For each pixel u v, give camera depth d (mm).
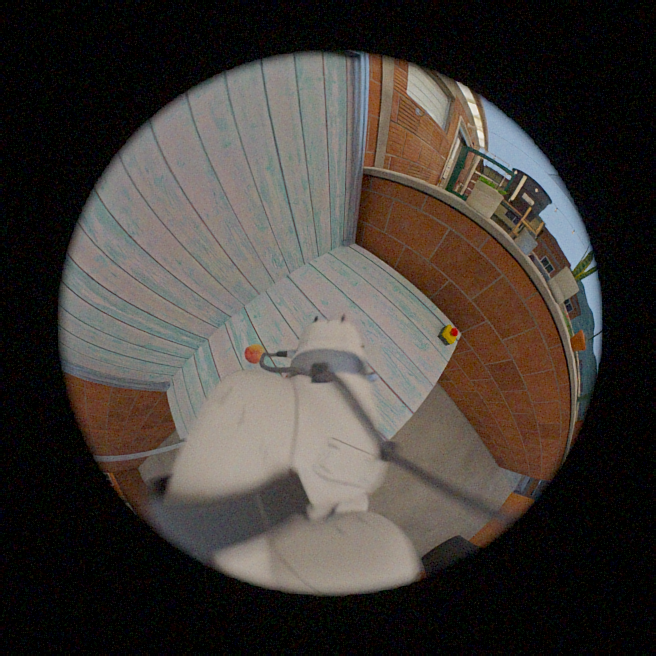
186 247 224
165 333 304
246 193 241
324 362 86
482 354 478
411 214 432
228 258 365
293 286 617
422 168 532
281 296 597
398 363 455
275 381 59
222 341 514
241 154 135
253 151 145
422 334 495
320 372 77
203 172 113
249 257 427
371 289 594
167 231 148
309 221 478
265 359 480
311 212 445
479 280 348
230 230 299
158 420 460
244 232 339
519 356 249
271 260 514
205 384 428
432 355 455
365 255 695
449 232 350
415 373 434
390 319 529
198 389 415
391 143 295
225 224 272
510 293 235
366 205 573
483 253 274
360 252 707
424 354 460
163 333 295
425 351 465
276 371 87
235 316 566
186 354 451
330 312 552
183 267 253
